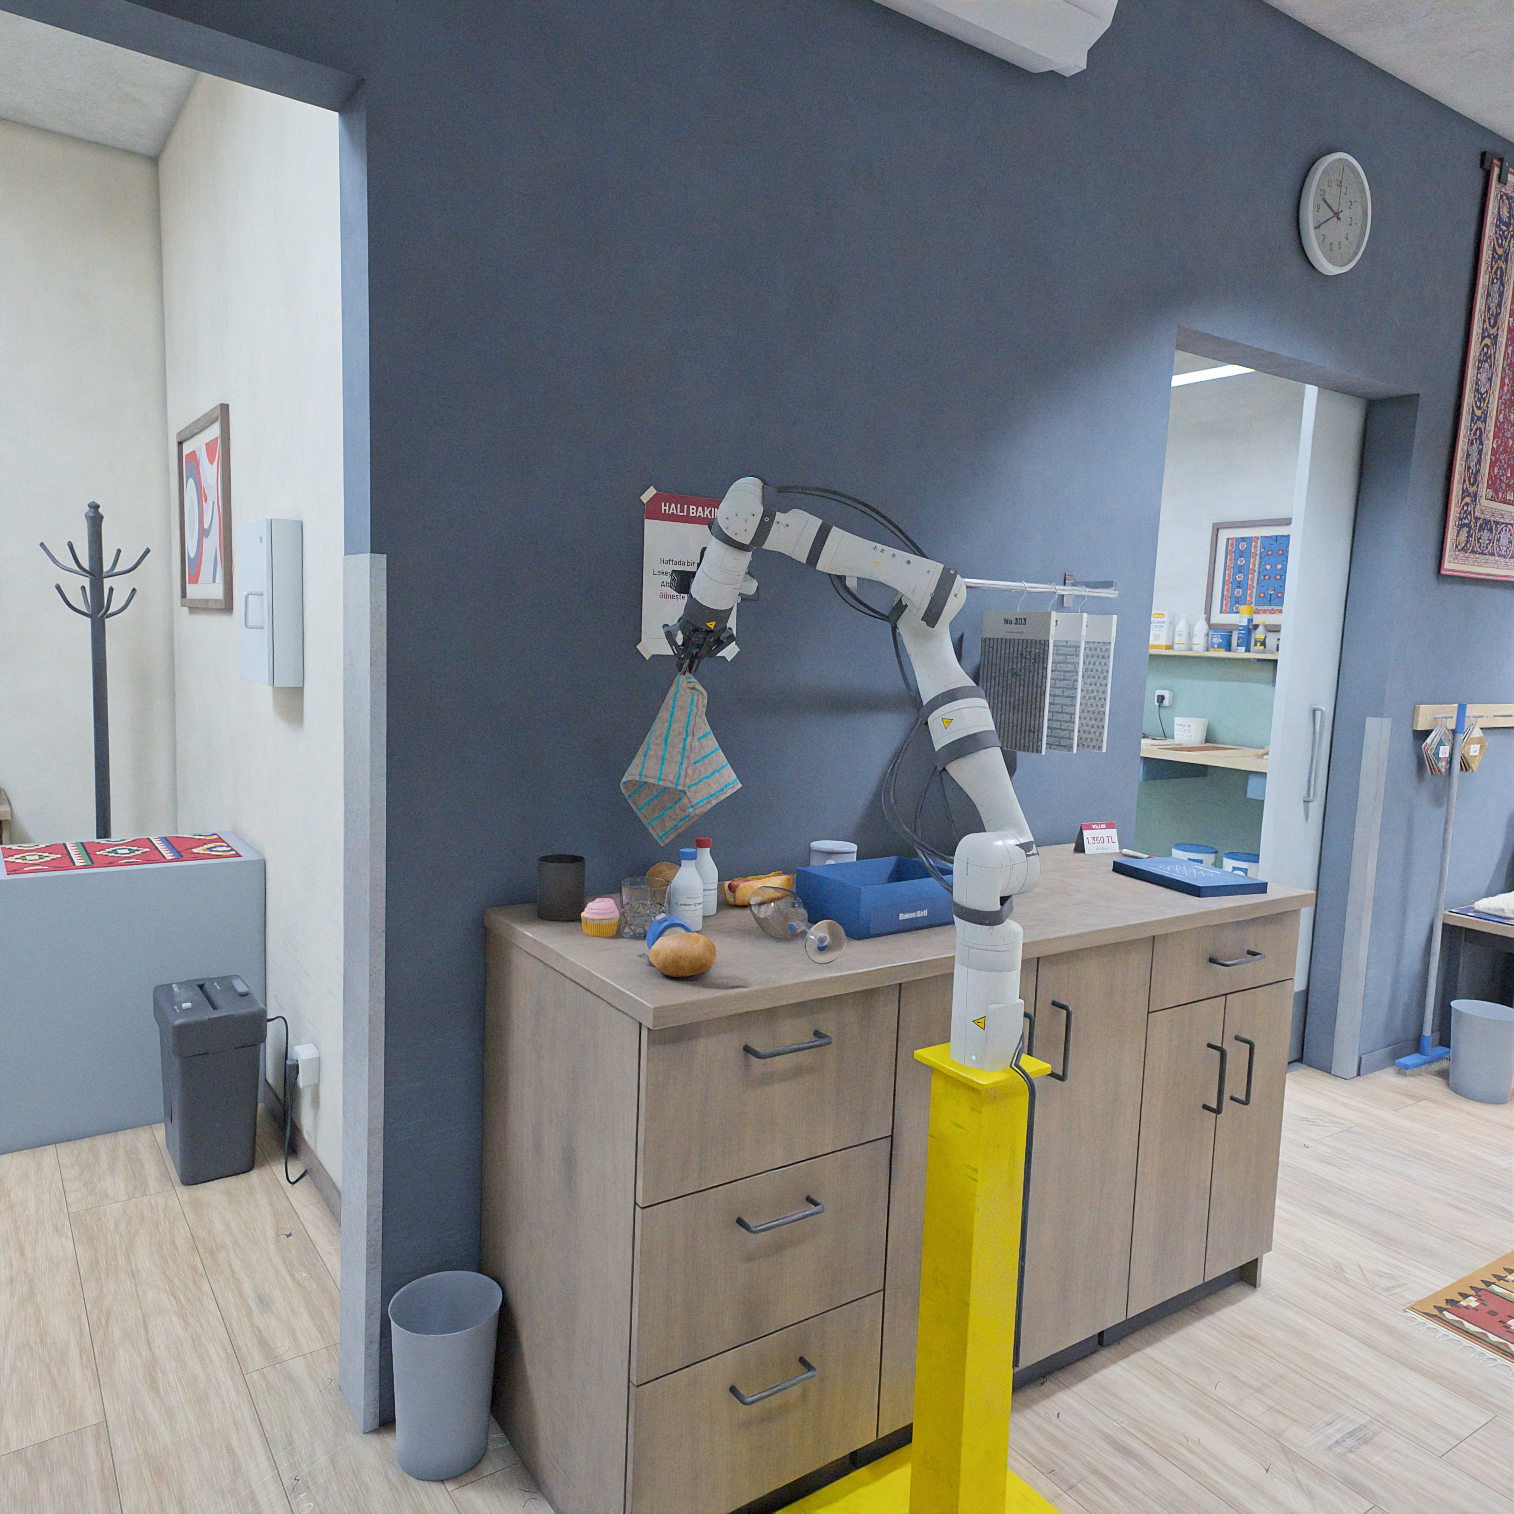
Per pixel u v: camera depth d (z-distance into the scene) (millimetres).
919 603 1701
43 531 4157
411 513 1859
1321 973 3872
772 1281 1727
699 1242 1639
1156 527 2935
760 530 1697
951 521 2532
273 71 1743
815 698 2374
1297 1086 3740
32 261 4055
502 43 1858
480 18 1834
